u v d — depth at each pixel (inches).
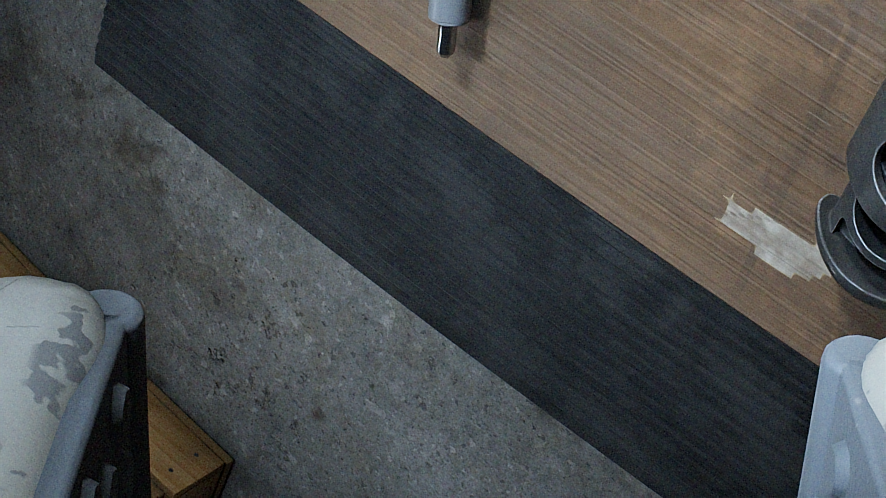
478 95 9.55
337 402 61.22
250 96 59.65
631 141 9.13
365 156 57.80
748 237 8.92
